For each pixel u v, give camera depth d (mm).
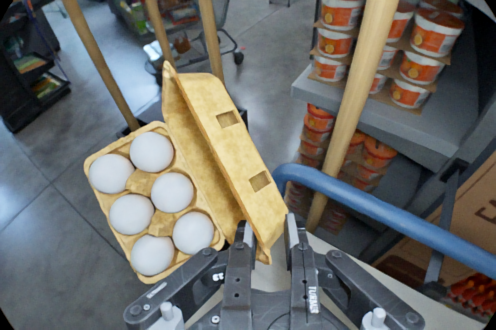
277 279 396
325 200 412
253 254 152
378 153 683
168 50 601
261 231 165
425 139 509
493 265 222
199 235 234
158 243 242
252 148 180
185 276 122
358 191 291
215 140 165
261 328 95
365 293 107
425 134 501
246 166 172
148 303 106
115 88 525
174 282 118
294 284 109
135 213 235
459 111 536
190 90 165
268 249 164
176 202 234
